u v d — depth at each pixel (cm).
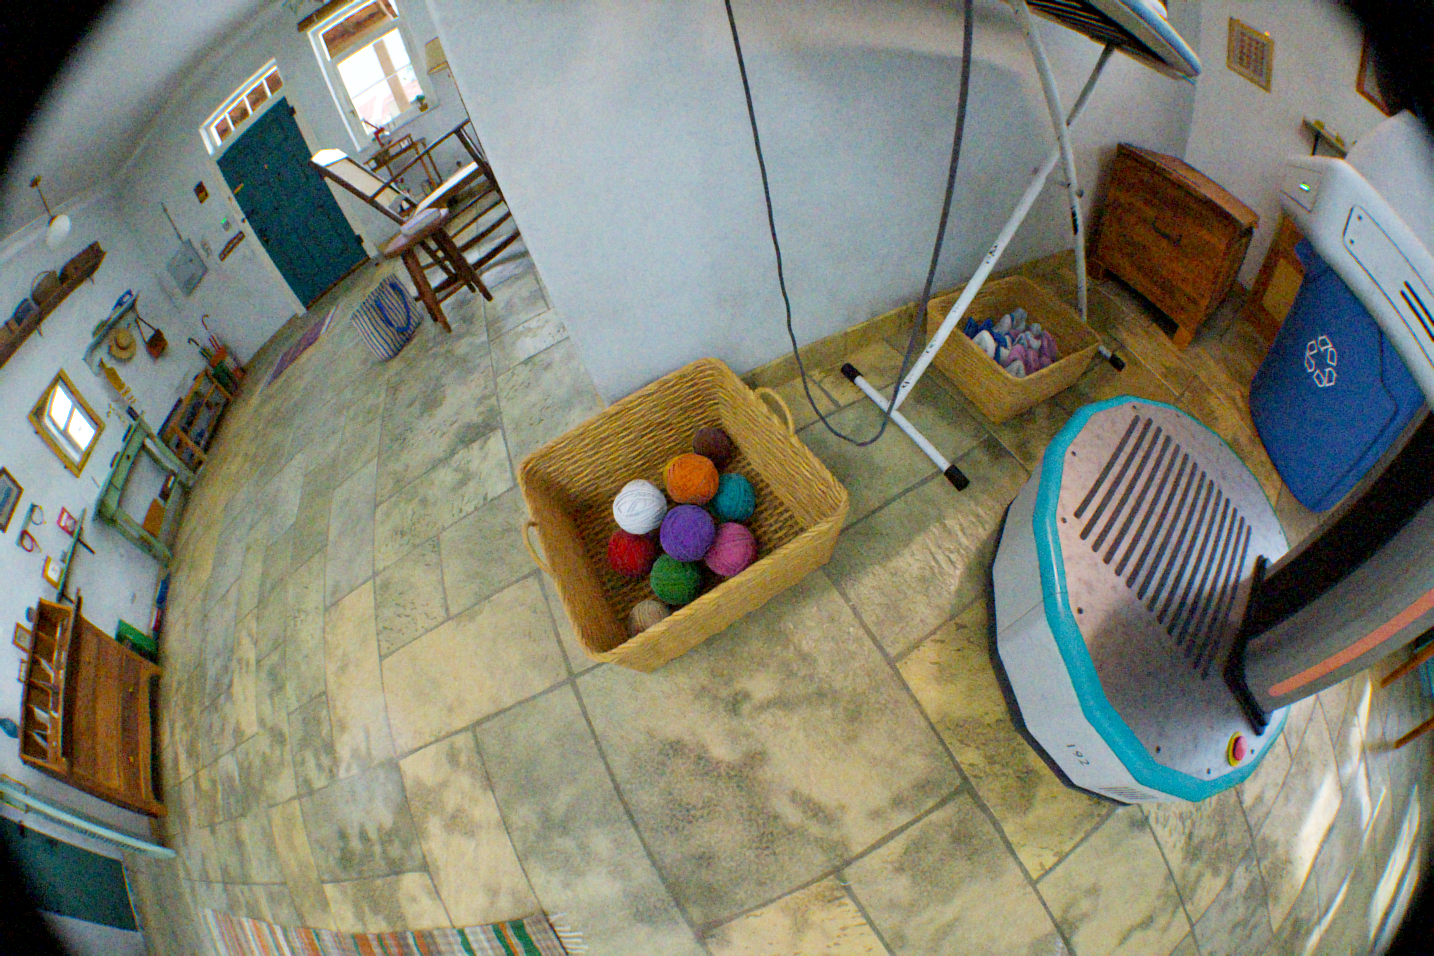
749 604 68.5
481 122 35.4
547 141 41.9
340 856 51.8
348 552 95.3
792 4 35.4
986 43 44.4
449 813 59.0
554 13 27.4
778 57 42.9
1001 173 74.6
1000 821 47.9
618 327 69.9
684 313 74.0
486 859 54.3
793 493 76.0
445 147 247.7
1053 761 43.9
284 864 47.3
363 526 99.1
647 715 66.1
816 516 71.8
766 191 55.9
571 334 66.9
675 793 59.0
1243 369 80.0
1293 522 51.5
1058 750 41.9
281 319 256.2
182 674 82.4
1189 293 74.5
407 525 95.7
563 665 72.3
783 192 63.0
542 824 57.7
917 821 51.2
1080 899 35.5
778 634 70.0
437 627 79.8
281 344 242.9
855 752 58.5
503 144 39.3
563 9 27.4
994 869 43.8
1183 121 66.9
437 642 77.8
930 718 58.9
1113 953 25.6
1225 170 67.3
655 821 56.9
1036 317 90.7
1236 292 103.3
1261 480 60.9
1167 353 88.0
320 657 79.3
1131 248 87.3
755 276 74.4
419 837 56.1
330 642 81.2
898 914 43.5
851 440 77.2
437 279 183.4
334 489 111.2
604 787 60.6
